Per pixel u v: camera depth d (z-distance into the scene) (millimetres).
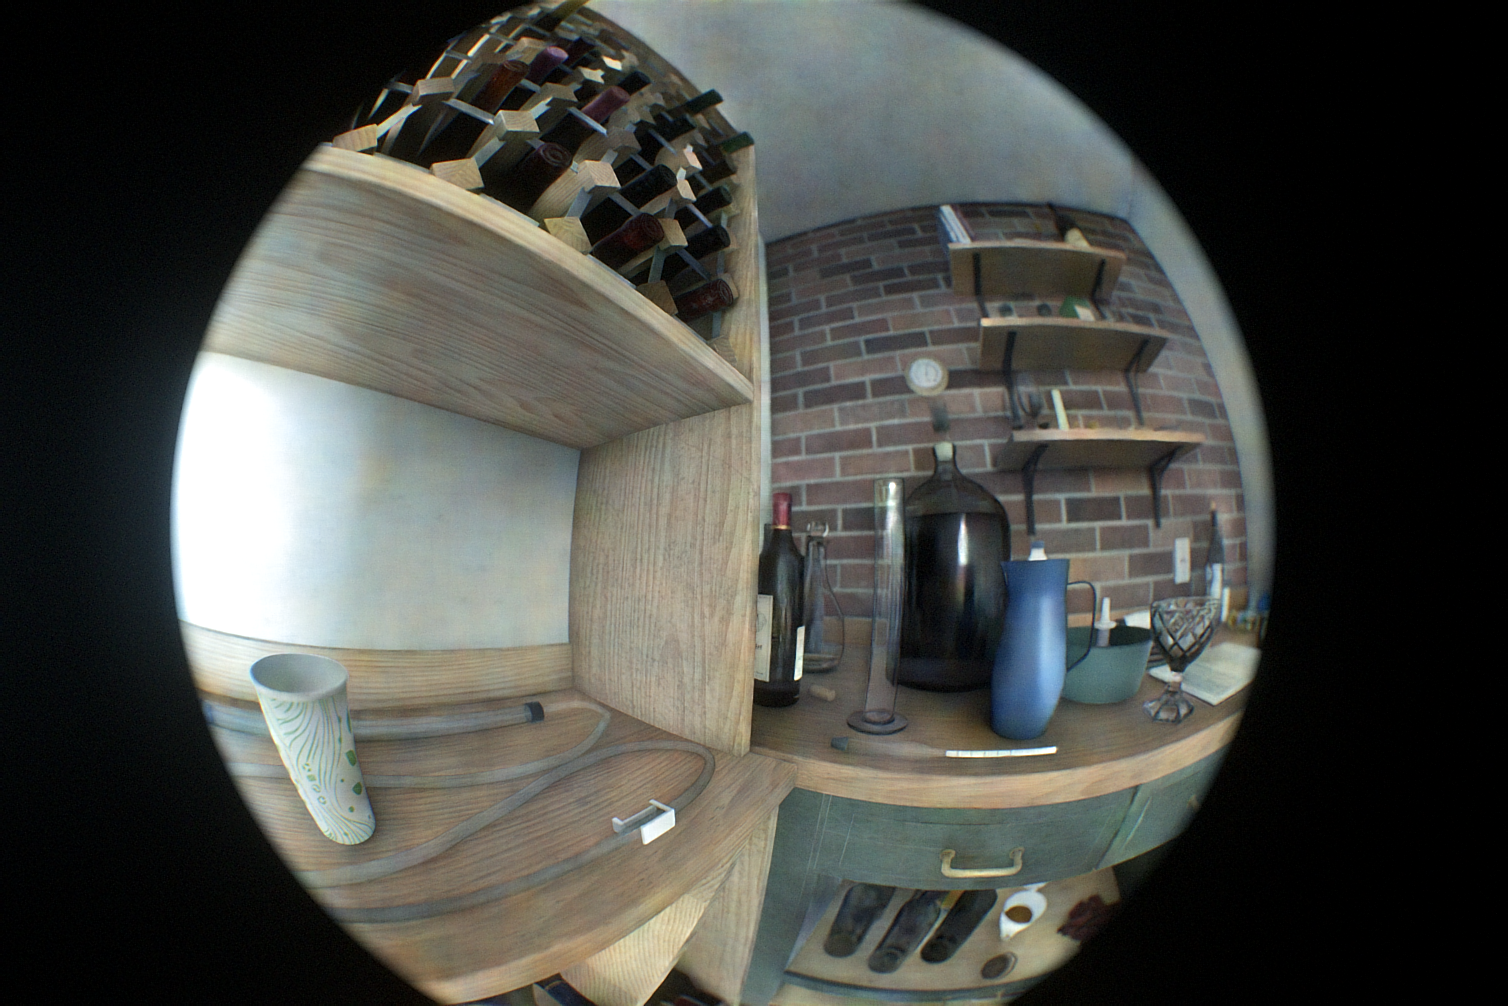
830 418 975
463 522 355
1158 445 306
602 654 430
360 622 226
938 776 225
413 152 71
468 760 209
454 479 344
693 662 350
